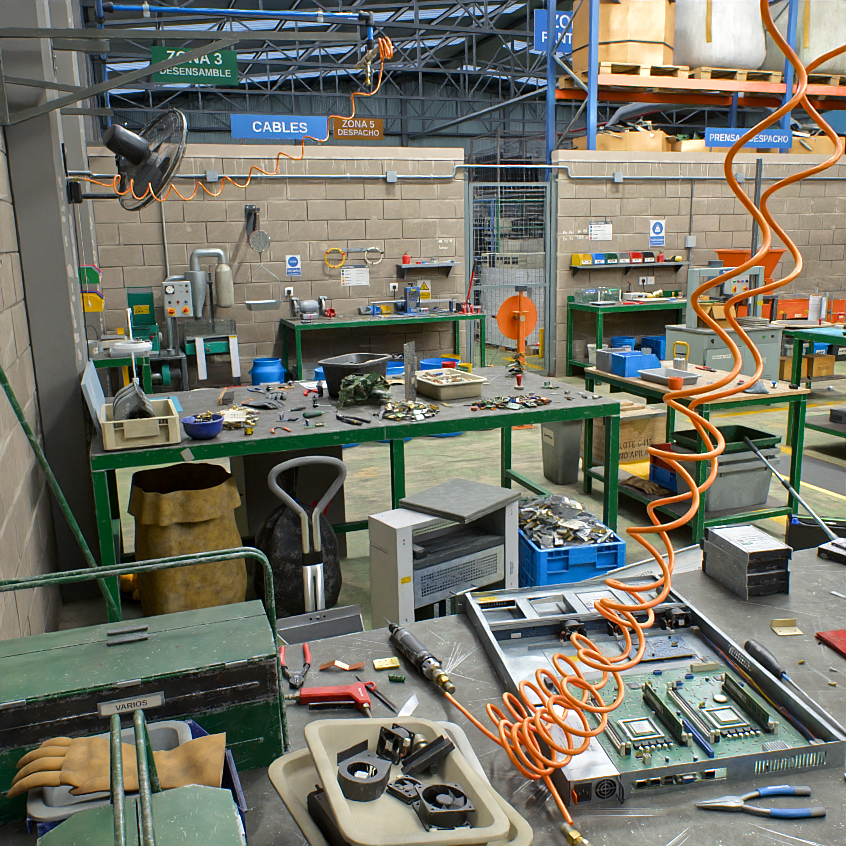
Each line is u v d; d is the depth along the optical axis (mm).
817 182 10457
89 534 3885
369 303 8748
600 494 5342
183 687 1211
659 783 1204
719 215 10047
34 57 3433
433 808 985
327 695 1444
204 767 1035
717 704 1407
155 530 3305
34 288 3602
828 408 7723
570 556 3481
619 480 5045
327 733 1135
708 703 1410
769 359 7745
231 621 1314
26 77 3437
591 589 1812
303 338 8579
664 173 9669
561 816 1158
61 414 3740
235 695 1241
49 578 1221
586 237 9482
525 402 3773
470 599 1751
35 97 3462
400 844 888
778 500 4614
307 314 8174
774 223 1043
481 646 1639
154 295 7993
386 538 2800
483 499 2928
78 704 1166
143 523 3280
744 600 1817
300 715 1416
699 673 1506
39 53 3436
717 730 1298
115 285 7859
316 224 8395
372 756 1135
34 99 3462
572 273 9512
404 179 8624
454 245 8952
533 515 3771
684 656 1583
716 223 10054
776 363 7783
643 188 9613
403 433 3514
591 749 1238
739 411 7675
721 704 1406
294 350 8572
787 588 1845
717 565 1913
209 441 3263
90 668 1189
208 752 1069
